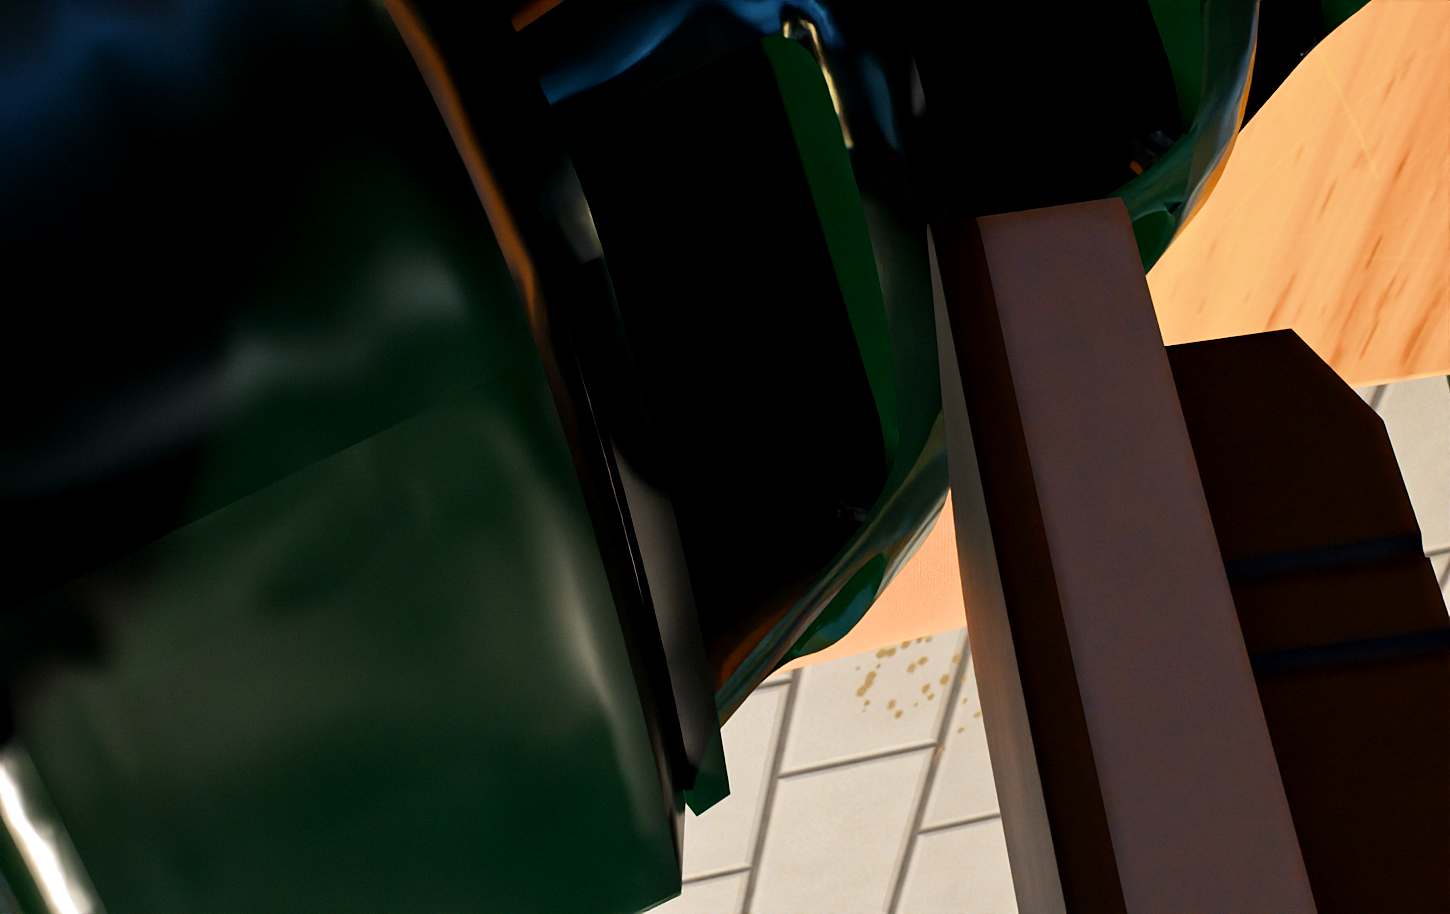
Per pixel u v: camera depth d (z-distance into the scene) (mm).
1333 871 92
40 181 74
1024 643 94
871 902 1972
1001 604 98
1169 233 133
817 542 118
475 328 79
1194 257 257
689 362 122
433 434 80
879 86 108
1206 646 94
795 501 119
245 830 85
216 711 82
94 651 79
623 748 90
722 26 102
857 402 118
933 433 120
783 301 119
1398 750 95
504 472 82
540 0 98
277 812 85
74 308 75
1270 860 88
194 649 80
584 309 83
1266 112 244
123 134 75
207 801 84
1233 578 101
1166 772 90
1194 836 89
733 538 118
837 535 118
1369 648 98
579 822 91
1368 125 249
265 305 76
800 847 1888
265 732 83
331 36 76
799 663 749
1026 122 128
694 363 122
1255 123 245
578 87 98
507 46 79
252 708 82
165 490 77
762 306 121
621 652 87
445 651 84
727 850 1864
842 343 117
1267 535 102
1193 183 131
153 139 75
